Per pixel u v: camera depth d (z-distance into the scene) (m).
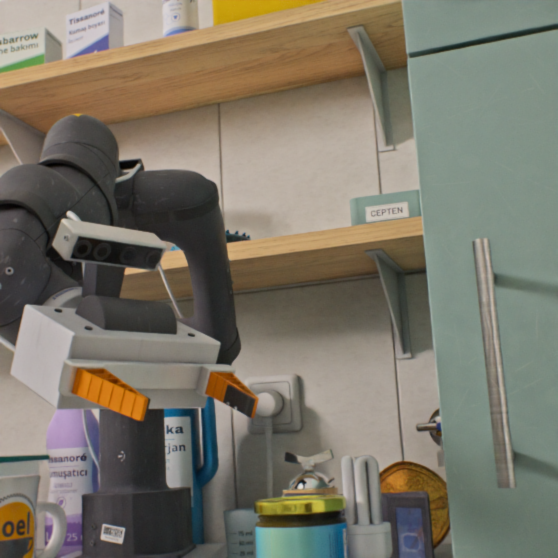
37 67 1.271
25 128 1.434
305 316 1.281
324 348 1.263
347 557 0.671
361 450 1.220
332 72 1.298
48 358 0.623
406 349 1.220
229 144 1.372
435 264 0.644
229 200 1.355
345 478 0.714
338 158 1.307
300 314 1.284
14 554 0.758
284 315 1.292
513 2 0.659
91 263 0.696
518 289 0.621
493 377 0.574
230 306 1.022
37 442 1.393
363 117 1.305
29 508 0.779
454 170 0.652
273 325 1.295
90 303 0.653
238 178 1.356
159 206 0.936
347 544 0.675
